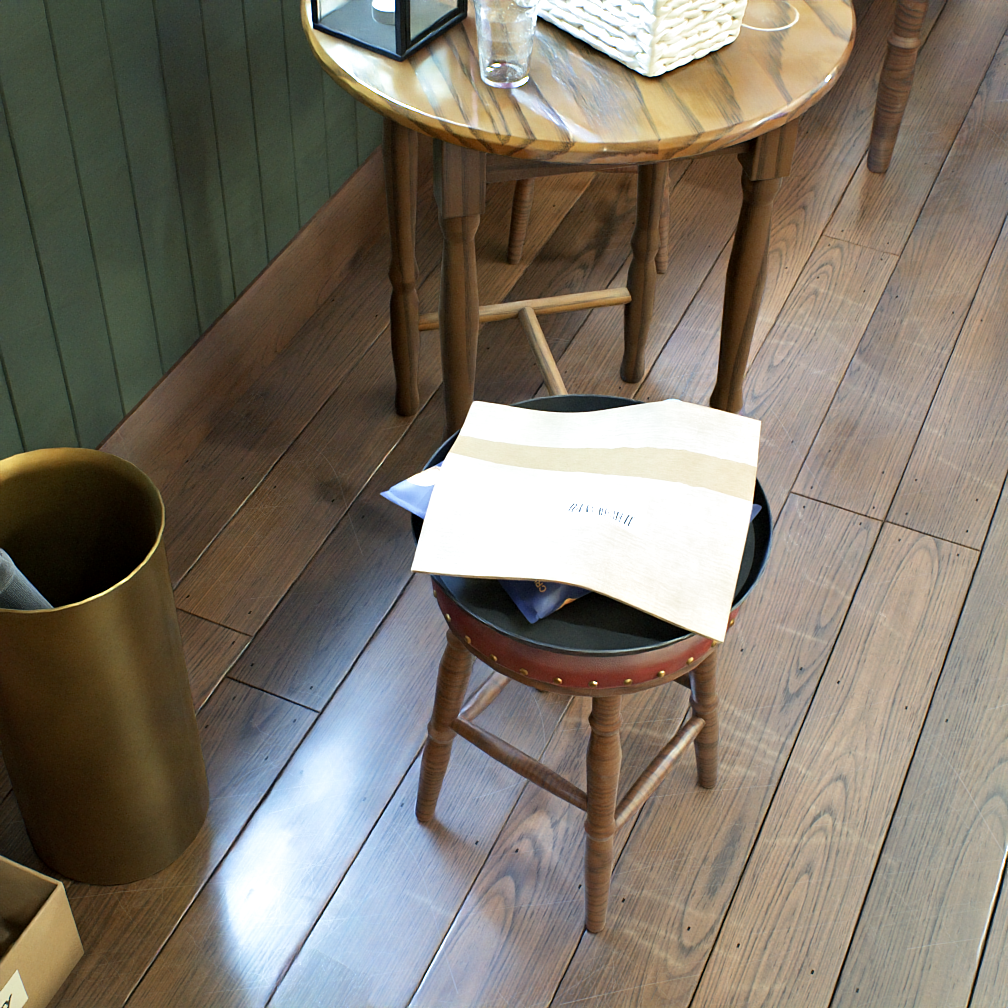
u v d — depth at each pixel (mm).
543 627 1513
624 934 1808
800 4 1806
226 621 2118
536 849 1883
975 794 1953
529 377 2479
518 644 1531
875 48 3214
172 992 1745
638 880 1857
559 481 1571
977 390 2483
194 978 1757
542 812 1919
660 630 1514
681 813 1923
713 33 1704
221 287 2309
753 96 1665
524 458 1614
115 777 1696
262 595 2151
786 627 2134
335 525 2248
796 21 1778
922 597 2178
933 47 3223
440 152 1685
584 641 1502
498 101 1646
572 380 2477
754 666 2086
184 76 2050
